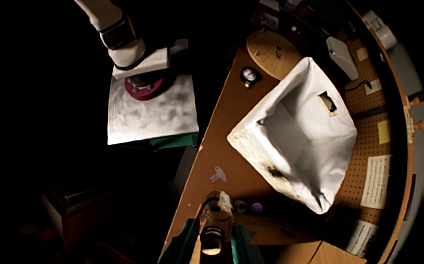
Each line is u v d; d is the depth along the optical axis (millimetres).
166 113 493
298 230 283
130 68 309
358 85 372
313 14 423
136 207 1139
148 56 320
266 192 394
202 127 1308
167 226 1155
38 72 642
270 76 445
